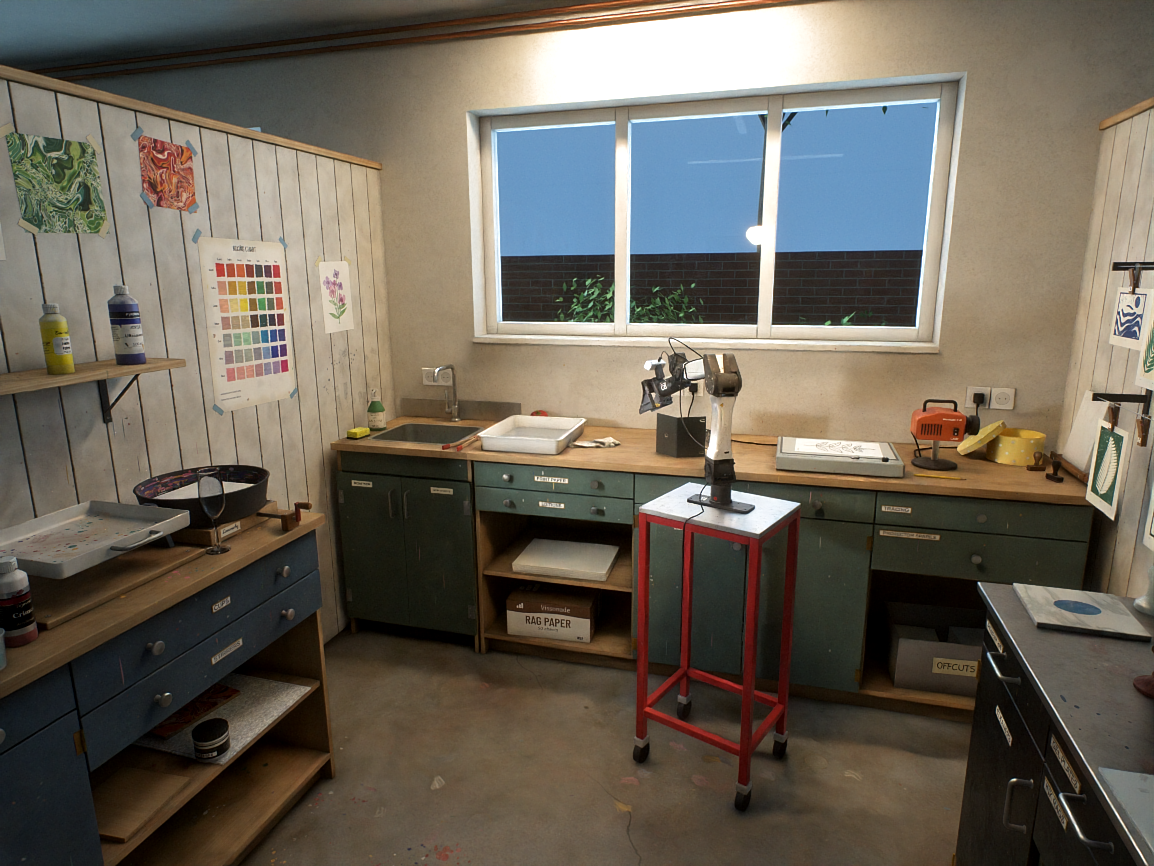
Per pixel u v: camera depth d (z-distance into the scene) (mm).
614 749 2425
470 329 3368
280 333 2733
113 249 2043
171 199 2222
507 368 3355
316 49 3251
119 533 1688
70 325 1933
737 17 2763
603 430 3183
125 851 1571
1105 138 2474
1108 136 2451
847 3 2648
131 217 2093
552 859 1973
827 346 2897
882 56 2651
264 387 2666
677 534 2651
